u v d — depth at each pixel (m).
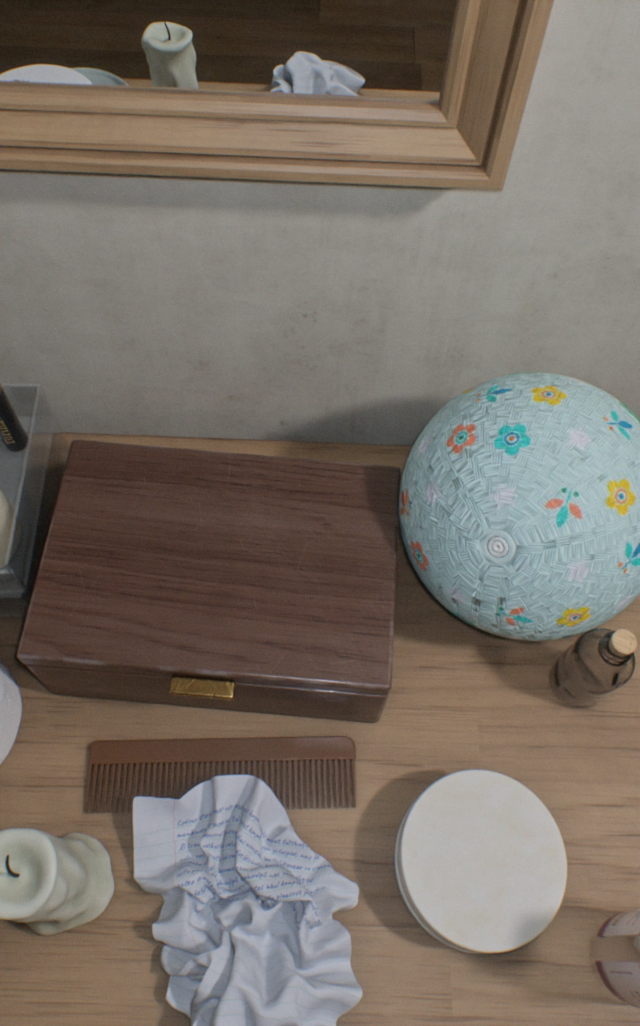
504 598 0.505
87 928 0.521
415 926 0.526
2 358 0.640
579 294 0.561
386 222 0.510
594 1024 0.505
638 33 0.402
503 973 0.516
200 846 0.544
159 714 0.584
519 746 0.580
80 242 0.532
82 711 0.583
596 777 0.572
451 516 0.506
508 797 0.527
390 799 0.562
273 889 0.509
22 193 0.498
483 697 0.596
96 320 0.598
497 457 0.494
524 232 0.514
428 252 0.531
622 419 0.511
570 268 0.540
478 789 0.529
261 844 0.543
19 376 0.660
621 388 0.652
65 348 0.627
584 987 0.514
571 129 0.449
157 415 0.703
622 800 0.566
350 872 0.540
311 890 0.529
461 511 0.501
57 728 0.577
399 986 0.511
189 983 0.506
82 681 0.546
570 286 0.555
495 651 0.612
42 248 0.537
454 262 0.538
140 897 0.530
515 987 0.512
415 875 0.505
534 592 0.496
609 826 0.558
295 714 0.577
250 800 0.540
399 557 0.645
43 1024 0.497
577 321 0.585
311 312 0.584
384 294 0.566
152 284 0.564
